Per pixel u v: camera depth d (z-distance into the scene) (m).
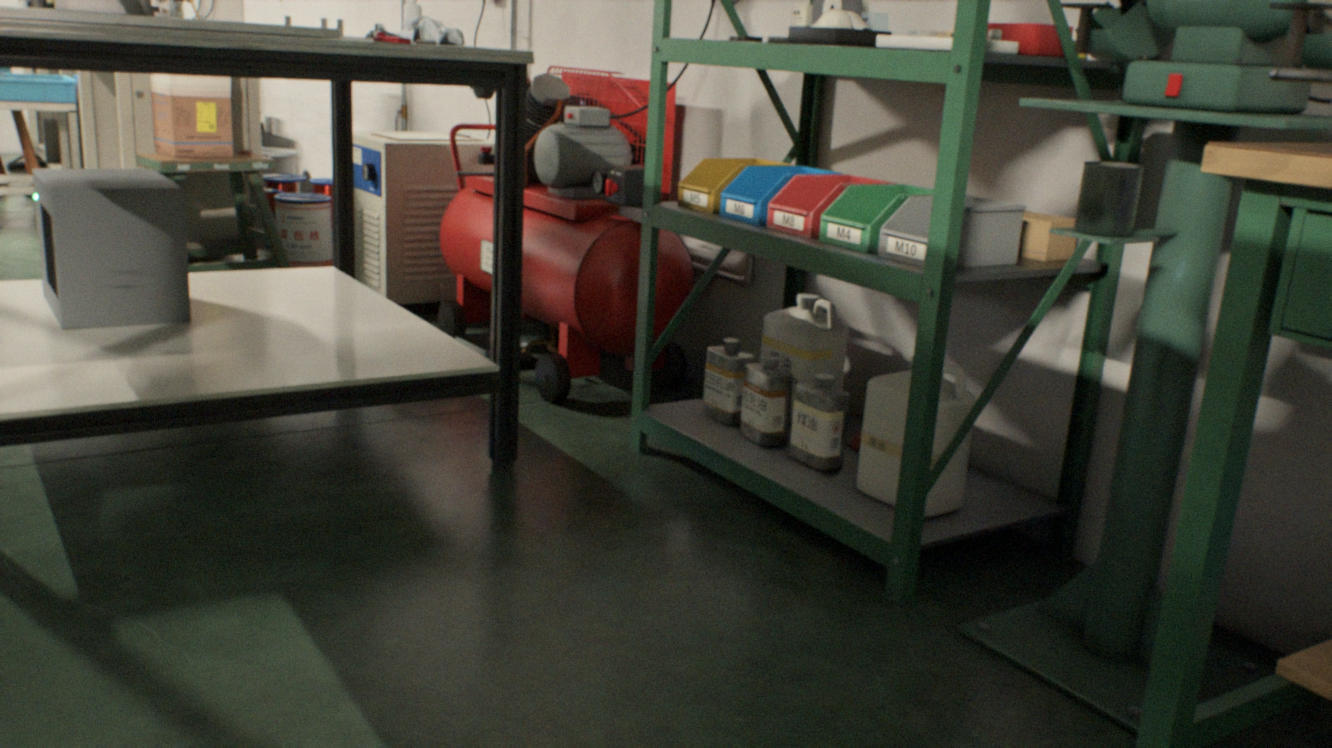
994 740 1.620
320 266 4.334
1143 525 1.770
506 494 2.383
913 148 2.478
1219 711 1.418
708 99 3.066
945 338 1.889
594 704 1.647
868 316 2.645
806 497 2.191
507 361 2.450
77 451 2.477
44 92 4.927
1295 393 1.854
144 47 1.933
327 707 1.601
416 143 3.687
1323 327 1.142
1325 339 1.147
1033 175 2.229
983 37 1.761
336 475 2.430
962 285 2.403
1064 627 1.934
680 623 1.893
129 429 2.078
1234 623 1.981
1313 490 1.847
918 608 1.996
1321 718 1.731
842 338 2.590
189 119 3.942
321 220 4.300
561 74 3.428
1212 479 1.259
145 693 1.610
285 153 5.540
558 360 2.962
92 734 1.513
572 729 1.584
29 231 4.867
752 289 2.992
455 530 2.195
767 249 2.206
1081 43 1.689
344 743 1.523
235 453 2.519
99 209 2.470
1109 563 1.810
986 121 2.309
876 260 1.982
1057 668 1.800
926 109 2.437
